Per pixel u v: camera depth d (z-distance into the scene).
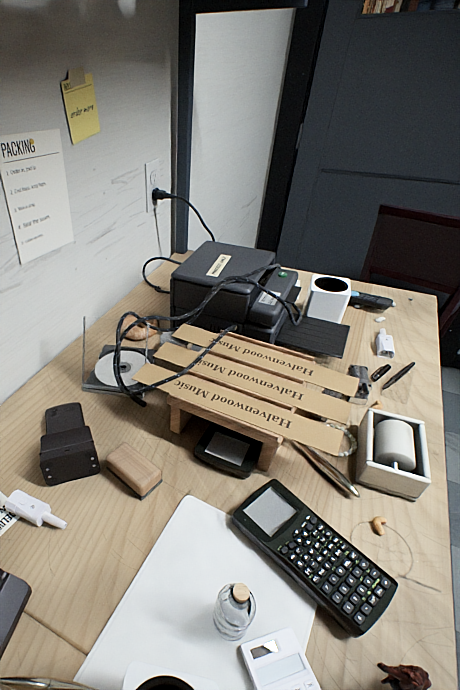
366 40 1.476
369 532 0.493
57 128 0.631
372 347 0.788
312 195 1.898
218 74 1.102
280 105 1.709
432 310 0.888
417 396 0.678
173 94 0.918
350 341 0.805
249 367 0.620
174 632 0.412
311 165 1.817
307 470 0.567
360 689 0.375
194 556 0.472
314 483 0.550
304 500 0.530
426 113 1.522
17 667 0.395
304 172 1.848
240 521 0.483
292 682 0.368
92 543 0.491
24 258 0.649
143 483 0.519
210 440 0.586
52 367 0.764
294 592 0.439
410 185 1.696
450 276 1.324
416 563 0.463
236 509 0.496
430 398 0.673
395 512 0.513
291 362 0.624
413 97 1.512
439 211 1.704
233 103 1.267
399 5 6.025
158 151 0.937
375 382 0.708
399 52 1.454
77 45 0.615
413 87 1.494
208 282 0.696
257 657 0.384
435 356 0.761
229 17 1.055
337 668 0.388
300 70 1.603
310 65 1.578
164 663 0.391
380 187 1.752
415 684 0.318
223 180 1.406
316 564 0.438
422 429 0.558
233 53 1.149
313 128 1.725
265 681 0.370
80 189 0.727
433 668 0.386
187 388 0.583
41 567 0.470
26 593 0.435
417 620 0.418
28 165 0.597
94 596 0.444
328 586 0.421
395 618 0.420
